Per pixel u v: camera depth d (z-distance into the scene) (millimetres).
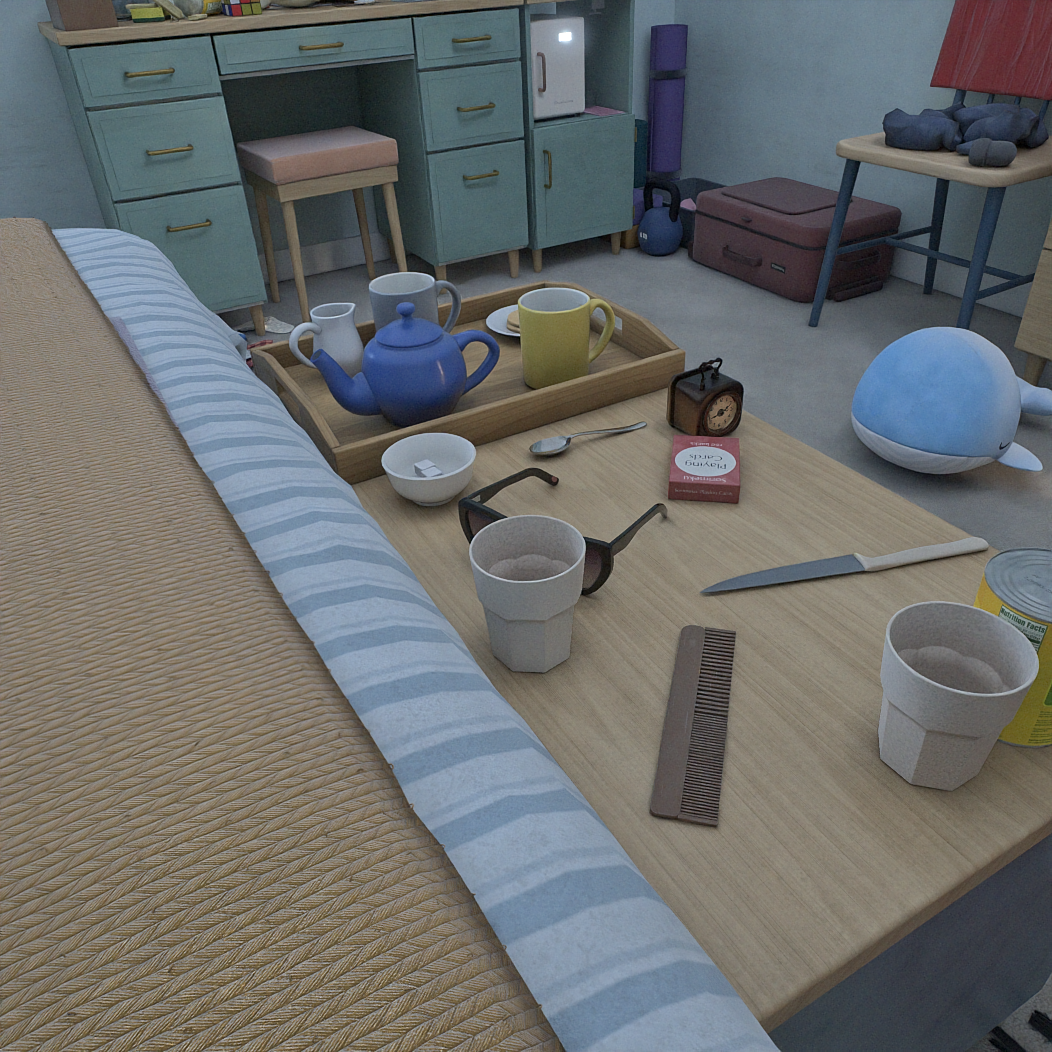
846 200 2101
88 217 2452
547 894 300
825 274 2208
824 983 441
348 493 581
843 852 492
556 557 636
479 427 893
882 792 525
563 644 619
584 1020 267
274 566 464
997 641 518
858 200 2527
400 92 2378
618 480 835
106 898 275
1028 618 502
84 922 269
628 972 283
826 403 1925
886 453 1612
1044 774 530
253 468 554
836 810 516
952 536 737
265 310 2580
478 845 317
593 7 2379
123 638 382
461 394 923
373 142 2310
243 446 585
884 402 1579
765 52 2750
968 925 565
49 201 2388
